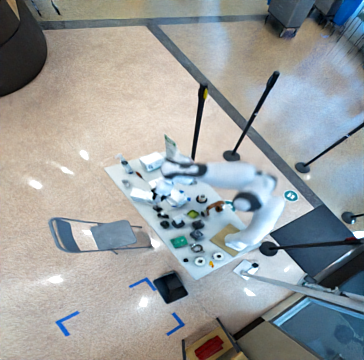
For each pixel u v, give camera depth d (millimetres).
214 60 2535
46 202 1572
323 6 3229
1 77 1651
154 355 1429
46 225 1523
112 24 2317
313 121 2619
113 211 1671
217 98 2345
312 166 2365
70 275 1460
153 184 1035
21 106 1764
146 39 2370
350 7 3059
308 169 2289
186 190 1071
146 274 1581
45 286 1405
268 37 2966
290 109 2586
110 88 2039
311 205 2181
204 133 2143
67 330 1358
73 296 1425
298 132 2488
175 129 2071
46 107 1815
